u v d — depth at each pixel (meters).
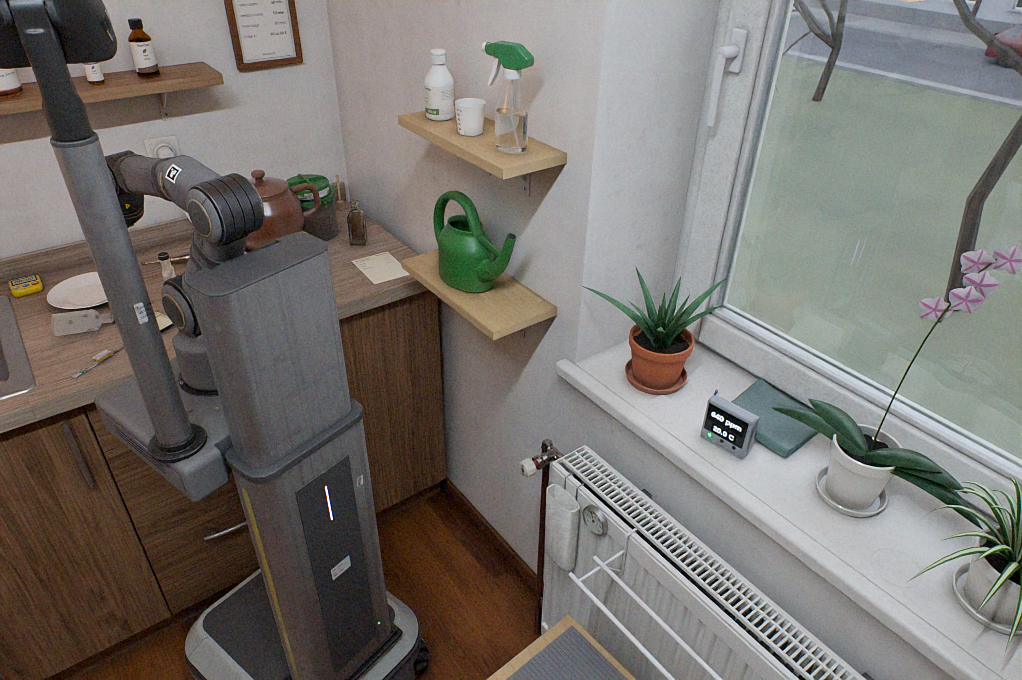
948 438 1.187
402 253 1.912
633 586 1.365
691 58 1.296
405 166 1.859
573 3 1.175
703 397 1.427
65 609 1.648
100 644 1.757
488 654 1.890
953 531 1.149
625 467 1.498
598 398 1.433
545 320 1.560
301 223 1.762
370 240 1.973
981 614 1.016
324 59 1.986
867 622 1.104
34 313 1.627
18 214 1.711
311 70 1.979
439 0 1.484
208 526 1.790
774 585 1.247
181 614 1.934
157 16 1.695
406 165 1.852
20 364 1.459
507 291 1.556
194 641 1.665
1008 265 1.015
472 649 1.901
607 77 1.193
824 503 1.194
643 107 1.280
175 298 1.170
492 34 1.378
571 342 1.507
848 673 1.100
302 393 1.145
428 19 1.542
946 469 1.191
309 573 1.310
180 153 1.865
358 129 2.018
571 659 1.351
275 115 1.976
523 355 1.687
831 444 1.164
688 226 1.503
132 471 1.587
